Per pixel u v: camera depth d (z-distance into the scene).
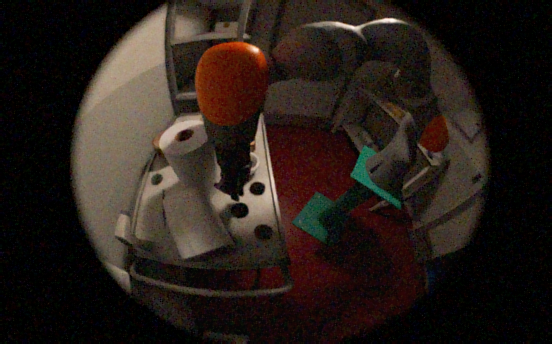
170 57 0.457
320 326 0.512
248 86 0.188
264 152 0.605
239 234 0.376
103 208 0.204
